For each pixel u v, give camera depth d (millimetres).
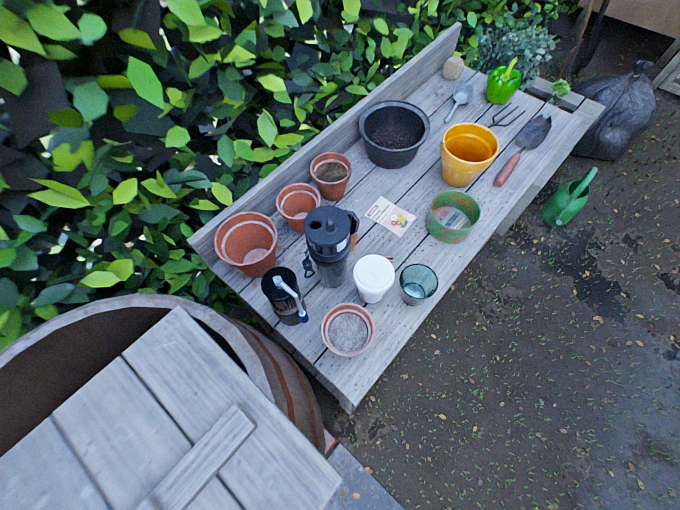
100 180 663
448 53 1198
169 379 482
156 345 505
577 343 1578
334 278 781
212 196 1016
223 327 526
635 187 1985
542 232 1855
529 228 1868
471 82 1191
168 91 667
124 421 459
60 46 543
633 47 2580
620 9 2195
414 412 1451
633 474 1347
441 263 867
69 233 645
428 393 1485
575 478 1341
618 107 1845
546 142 1055
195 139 1086
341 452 1383
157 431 452
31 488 429
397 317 803
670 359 1542
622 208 1919
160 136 825
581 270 1747
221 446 423
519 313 1646
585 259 1776
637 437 1404
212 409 463
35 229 578
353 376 743
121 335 674
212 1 555
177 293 986
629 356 1547
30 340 525
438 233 875
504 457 1374
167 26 666
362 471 1353
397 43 1058
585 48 2589
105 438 450
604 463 1363
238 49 686
